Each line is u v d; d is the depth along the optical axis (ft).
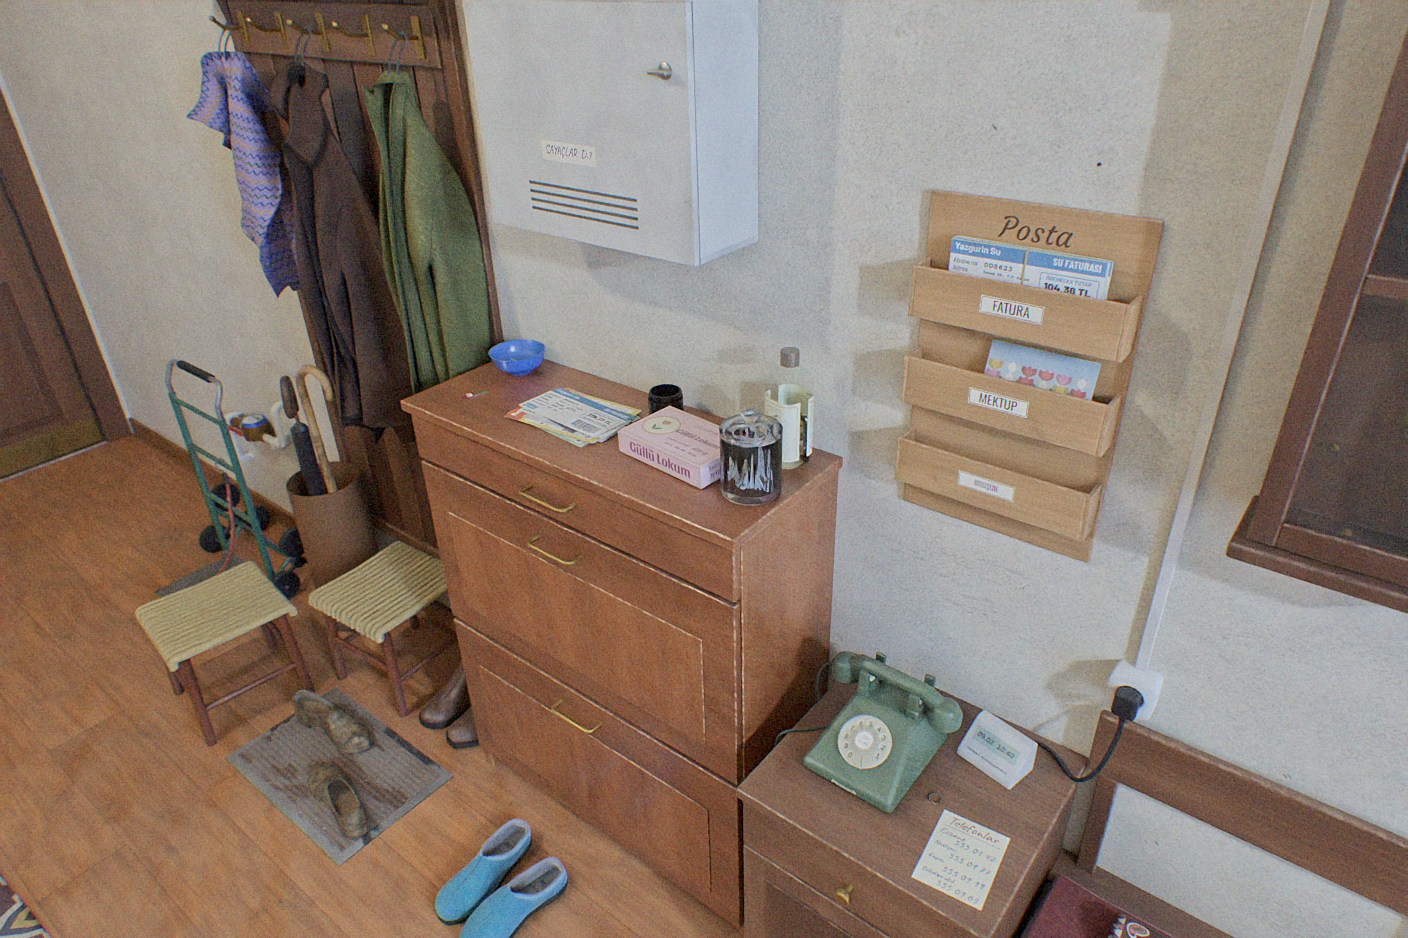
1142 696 4.504
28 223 11.599
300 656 8.357
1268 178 3.380
